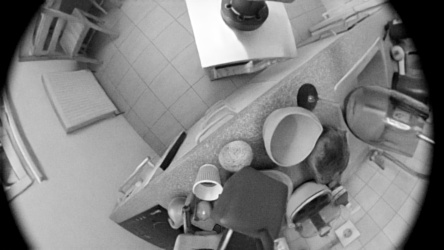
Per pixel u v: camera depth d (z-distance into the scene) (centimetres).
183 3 69.0
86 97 64.6
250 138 25.0
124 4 58.7
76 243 18.7
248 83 80.9
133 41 81.4
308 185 27.5
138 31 77.4
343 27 26.9
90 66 83.7
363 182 25.5
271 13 27.2
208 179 21.8
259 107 22.5
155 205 34.8
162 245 54.8
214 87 104.8
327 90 20.3
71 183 35.6
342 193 27.8
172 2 67.4
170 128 119.5
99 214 42.3
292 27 76.6
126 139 101.5
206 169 25.1
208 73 53.0
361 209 19.8
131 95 104.1
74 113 49.8
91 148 61.4
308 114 15.1
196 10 27.6
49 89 29.2
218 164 27.5
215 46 33.7
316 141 20.5
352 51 14.7
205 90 105.7
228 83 103.4
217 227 36.0
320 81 19.6
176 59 93.4
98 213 42.1
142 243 52.7
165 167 50.6
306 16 67.7
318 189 24.5
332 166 17.5
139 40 81.9
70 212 26.2
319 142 19.6
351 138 35.8
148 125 117.7
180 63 95.1
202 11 27.9
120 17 65.7
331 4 44.9
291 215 27.1
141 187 38.1
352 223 19.4
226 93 107.0
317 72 18.9
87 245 23.3
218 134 24.7
